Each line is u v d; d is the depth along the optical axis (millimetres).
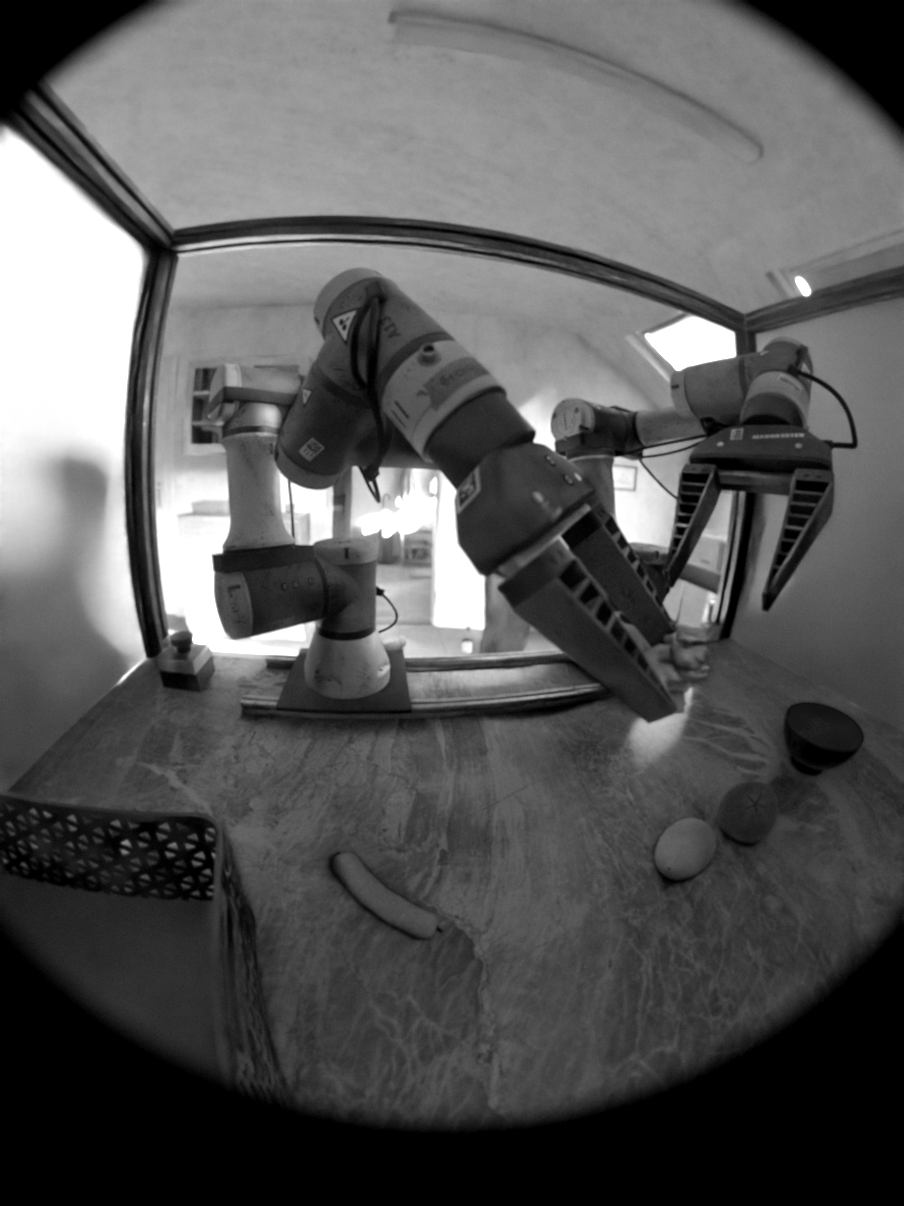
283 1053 75
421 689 561
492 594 2301
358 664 485
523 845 279
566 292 2121
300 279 2033
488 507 158
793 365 233
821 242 826
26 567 275
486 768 391
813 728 335
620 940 167
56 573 328
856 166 432
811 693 458
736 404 319
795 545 164
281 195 1189
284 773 351
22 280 198
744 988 90
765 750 356
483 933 189
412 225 492
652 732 440
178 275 1710
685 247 1352
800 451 193
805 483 183
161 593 546
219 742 378
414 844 279
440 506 2787
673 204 1074
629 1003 112
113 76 326
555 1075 69
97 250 301
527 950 171
